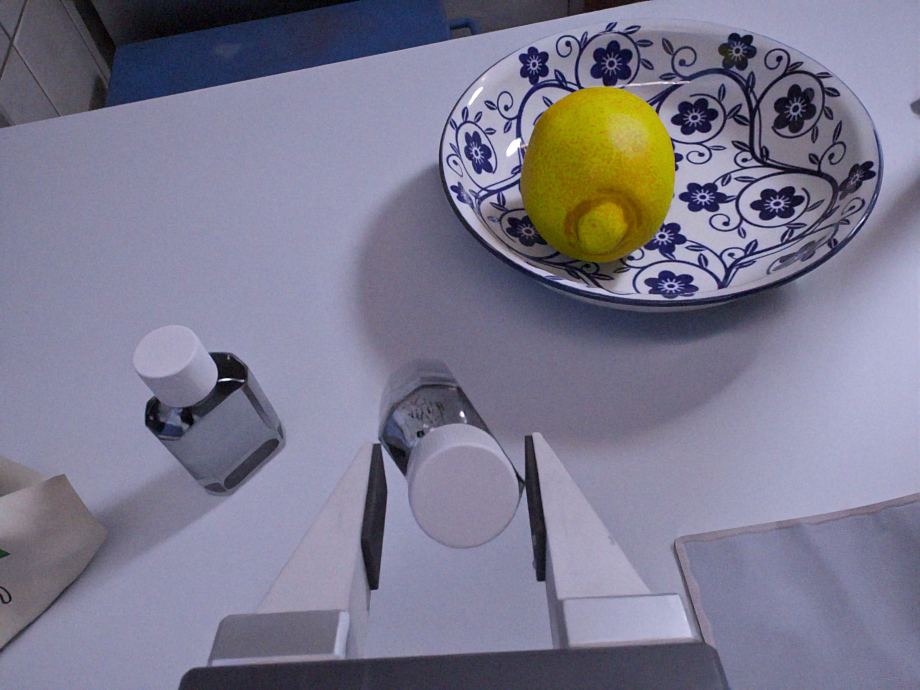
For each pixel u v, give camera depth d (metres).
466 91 0.398
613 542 0.154
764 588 0.279
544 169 0.324
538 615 0.283
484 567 0.295
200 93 0.506
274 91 0.499
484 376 0.349
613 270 0.364
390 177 0.437
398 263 0.396
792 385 0.330
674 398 0.332
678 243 0.372
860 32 0.474
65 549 0.289
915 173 0.398
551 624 0.159
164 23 0.865
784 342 0.344
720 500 0.302
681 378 0.338
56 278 0.415
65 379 0.372
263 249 0.412
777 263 0.343
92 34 0.870
